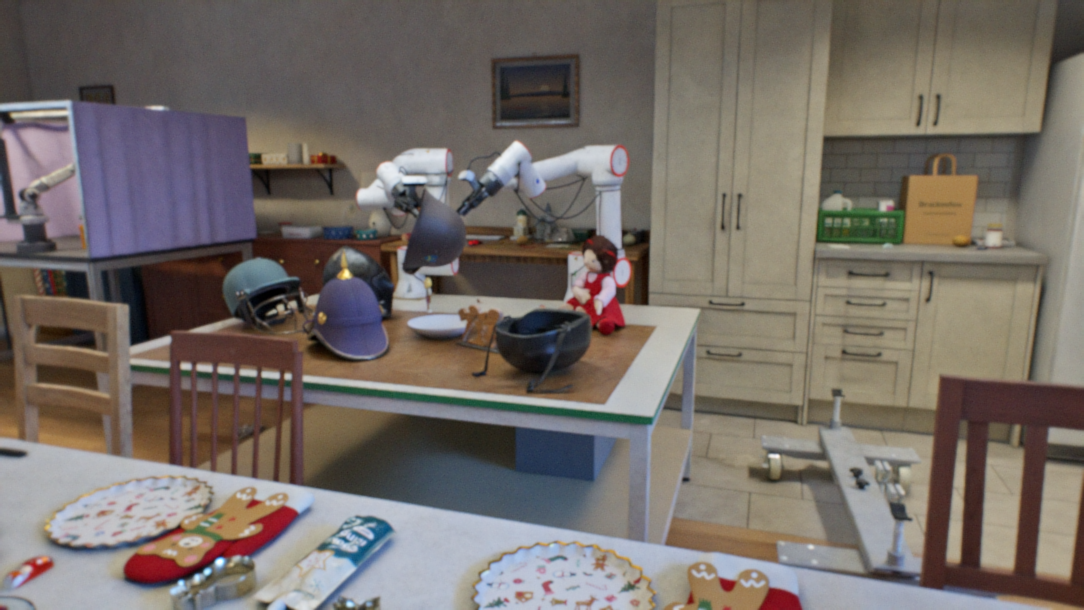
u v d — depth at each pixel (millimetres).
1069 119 2958
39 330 5680
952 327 3226
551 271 4421
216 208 4031
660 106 3435
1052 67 3176
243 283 2403
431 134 4503
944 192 3439
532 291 4488
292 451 1704
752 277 3459
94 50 5237
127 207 3483
